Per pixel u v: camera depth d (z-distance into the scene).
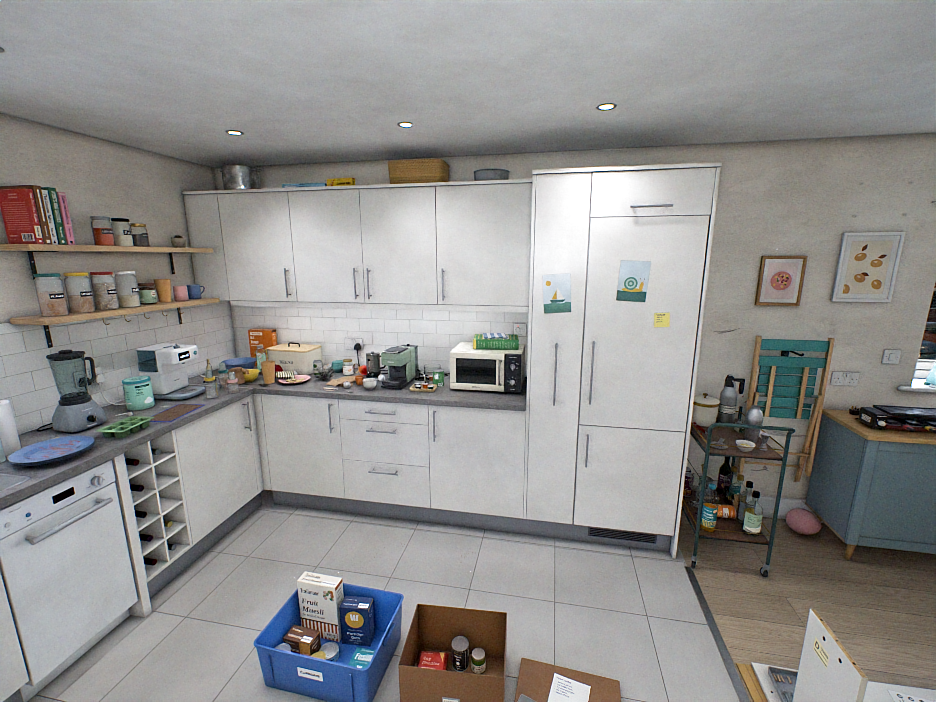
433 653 1.893
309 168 3.084
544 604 2.221
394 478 2.812
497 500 2.699
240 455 2.796
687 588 2.326
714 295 2.741
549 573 2.438
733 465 2.865
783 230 2.592
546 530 2.742
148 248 2.499
